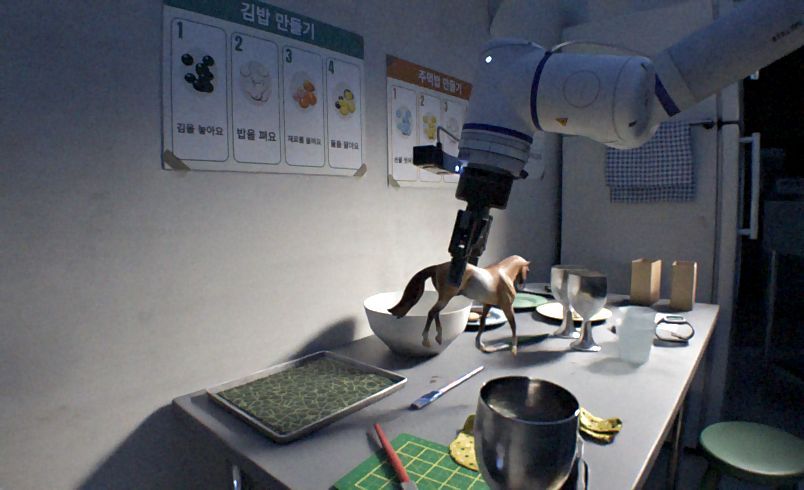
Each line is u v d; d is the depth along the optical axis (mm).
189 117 663
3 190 487
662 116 586
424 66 1089
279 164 790
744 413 1722
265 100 761
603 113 492
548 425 281
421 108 1085
